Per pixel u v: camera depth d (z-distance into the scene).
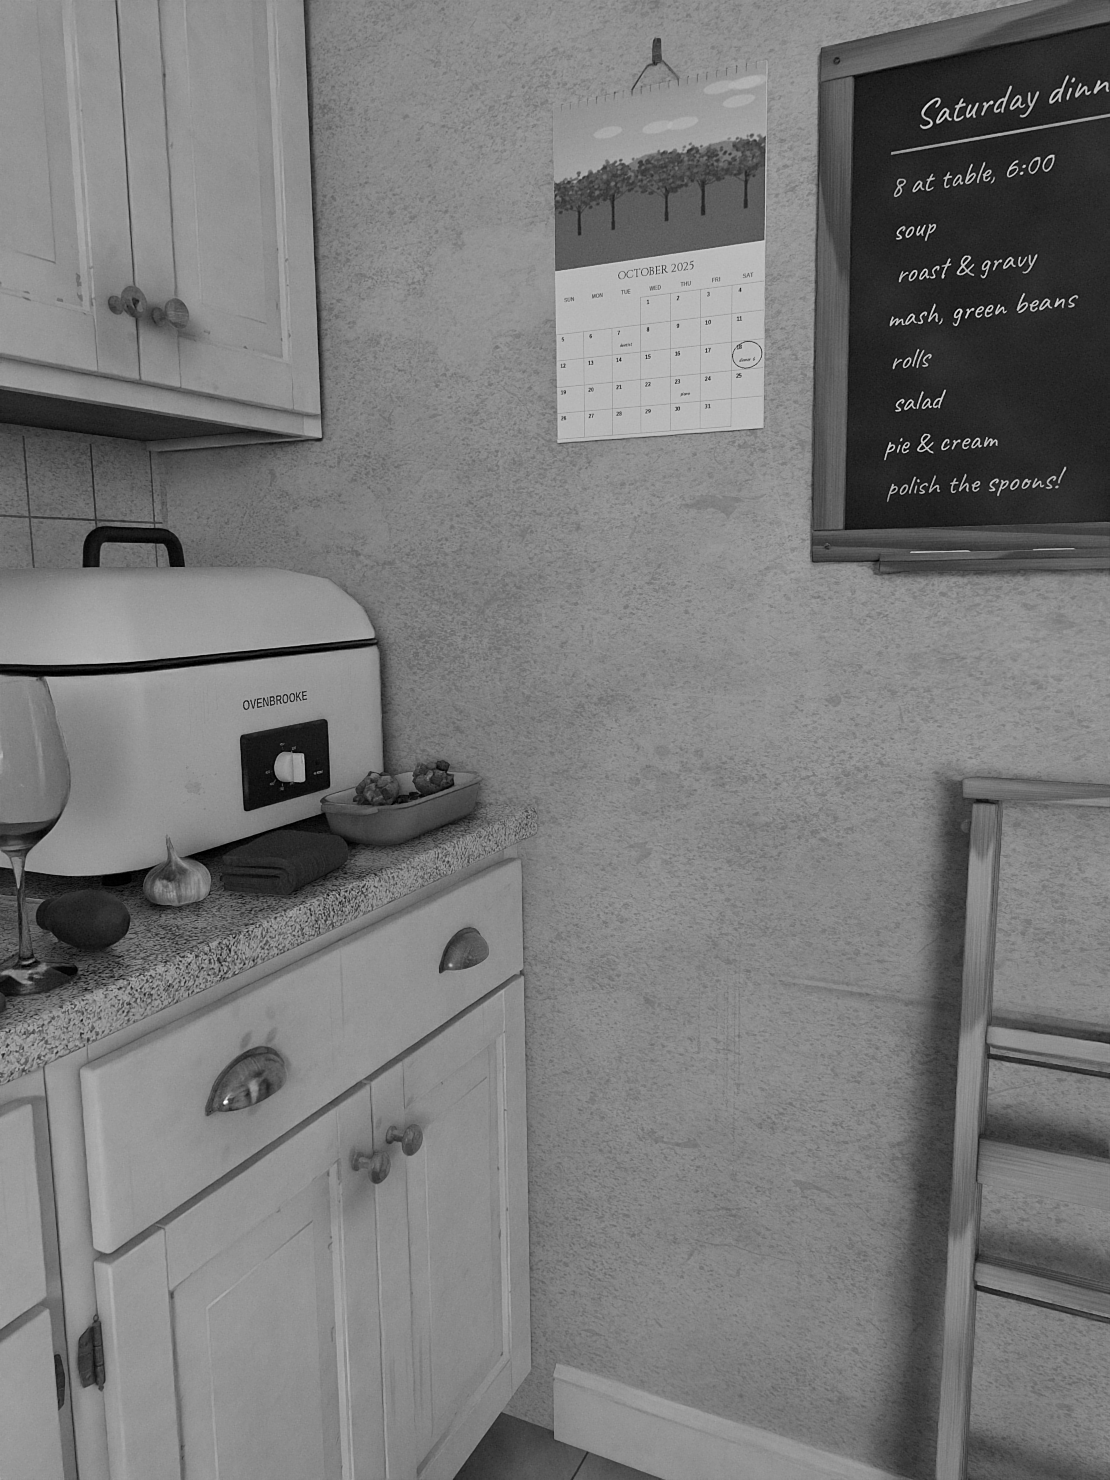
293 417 1.464
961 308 1.158
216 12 1.281
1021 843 1.208
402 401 1.479
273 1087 0.972
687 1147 1.436
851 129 1.176
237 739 1.167
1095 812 1.171
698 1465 1.474
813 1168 1.363
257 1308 1.011
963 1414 1.103
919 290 1.173
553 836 1.464
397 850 1.220
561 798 1.451
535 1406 1.599
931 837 1.249
